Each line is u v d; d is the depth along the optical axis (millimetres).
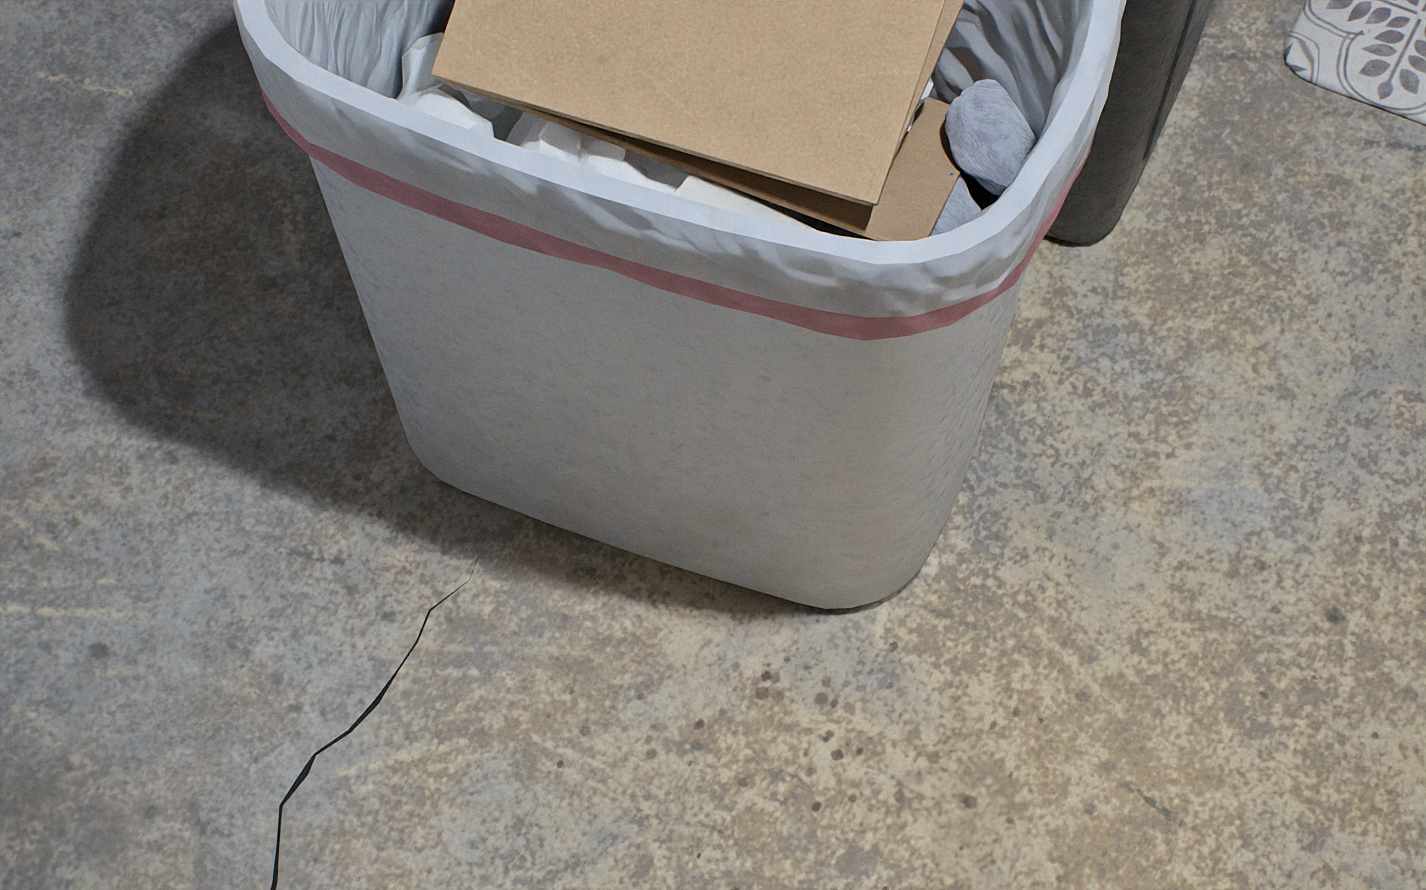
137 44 2640
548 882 2343
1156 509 2461
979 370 2237
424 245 2187
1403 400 2498
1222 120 2602
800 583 2393
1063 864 2346
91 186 2585
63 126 2608
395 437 2491
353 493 2472
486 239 2147
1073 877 2342
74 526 2463
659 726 2392
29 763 2384
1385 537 2450
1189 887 2338
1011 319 2310
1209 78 2619
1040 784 2371
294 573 2445
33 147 2600
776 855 2350
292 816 2365
